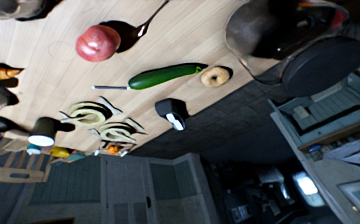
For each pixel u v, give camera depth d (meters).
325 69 0.257
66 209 1.893
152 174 3.239
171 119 0.609
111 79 0.479
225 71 0.502
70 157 1.165
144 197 2.781
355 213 1.638
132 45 0.399
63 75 0.429
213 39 0.423
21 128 0.588
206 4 0.339
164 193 3.108
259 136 3.601
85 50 0.308
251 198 4.854
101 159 2.730
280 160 6.887
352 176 1.749
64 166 2.223
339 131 1.576
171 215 2.858
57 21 0.308
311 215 6.468
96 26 0.302
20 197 1.673
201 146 3.438
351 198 1.685
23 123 0.565
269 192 6.280
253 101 2.335
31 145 0.882
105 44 0.310
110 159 2.852
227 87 0.603
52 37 0.334
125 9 0.319
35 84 0.431
